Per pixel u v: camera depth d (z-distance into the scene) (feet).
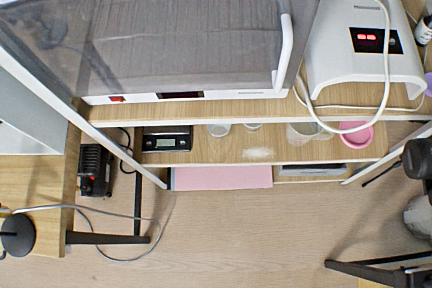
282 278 3.839
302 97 1.834
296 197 4.156
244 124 2.773
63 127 1.953
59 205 1.824
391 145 4.281
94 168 3.883
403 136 4.309
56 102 1.567
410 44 1.582
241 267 3.919
